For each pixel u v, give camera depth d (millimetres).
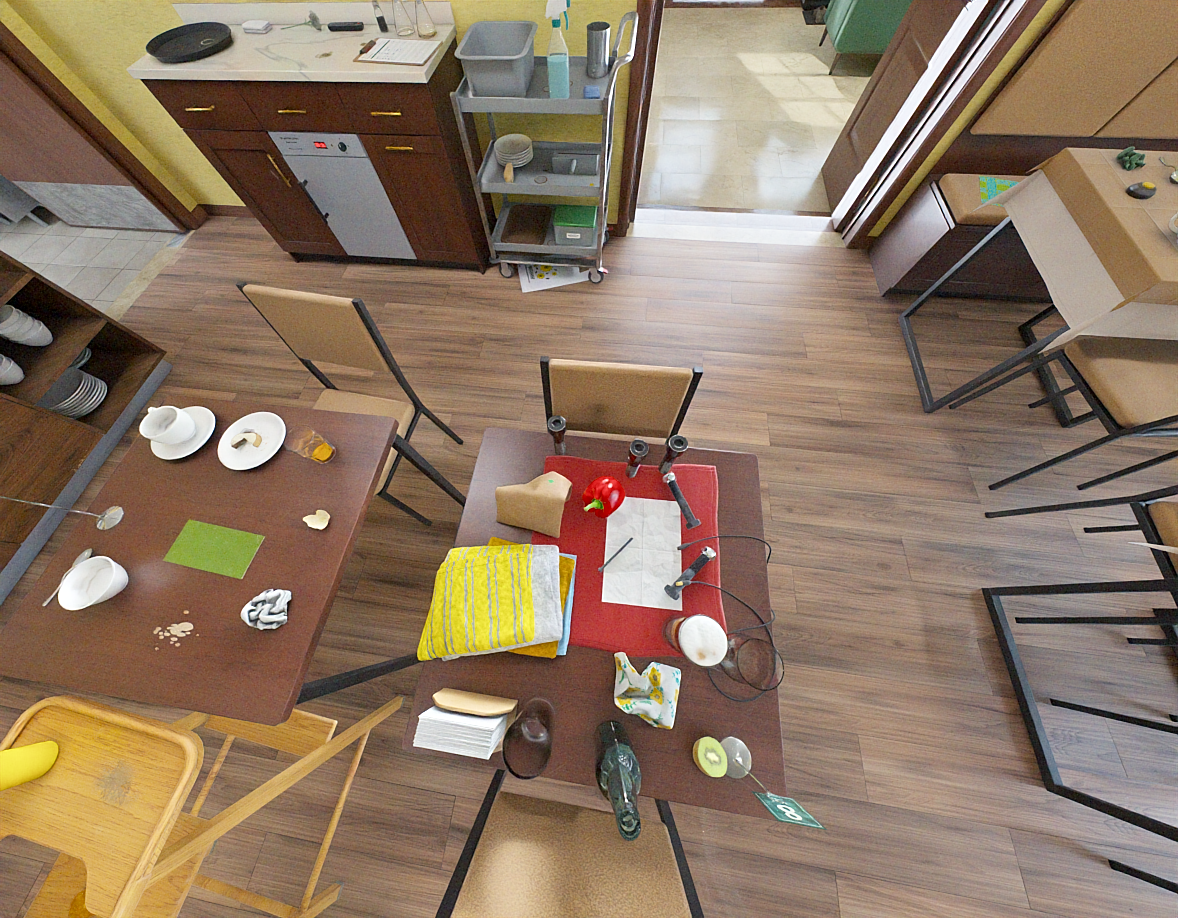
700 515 758
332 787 1190
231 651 685
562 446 788
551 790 1166
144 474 850
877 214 1960
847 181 2143
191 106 1528
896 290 1969
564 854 568
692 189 2447
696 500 772
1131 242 1041
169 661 682
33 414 1462
